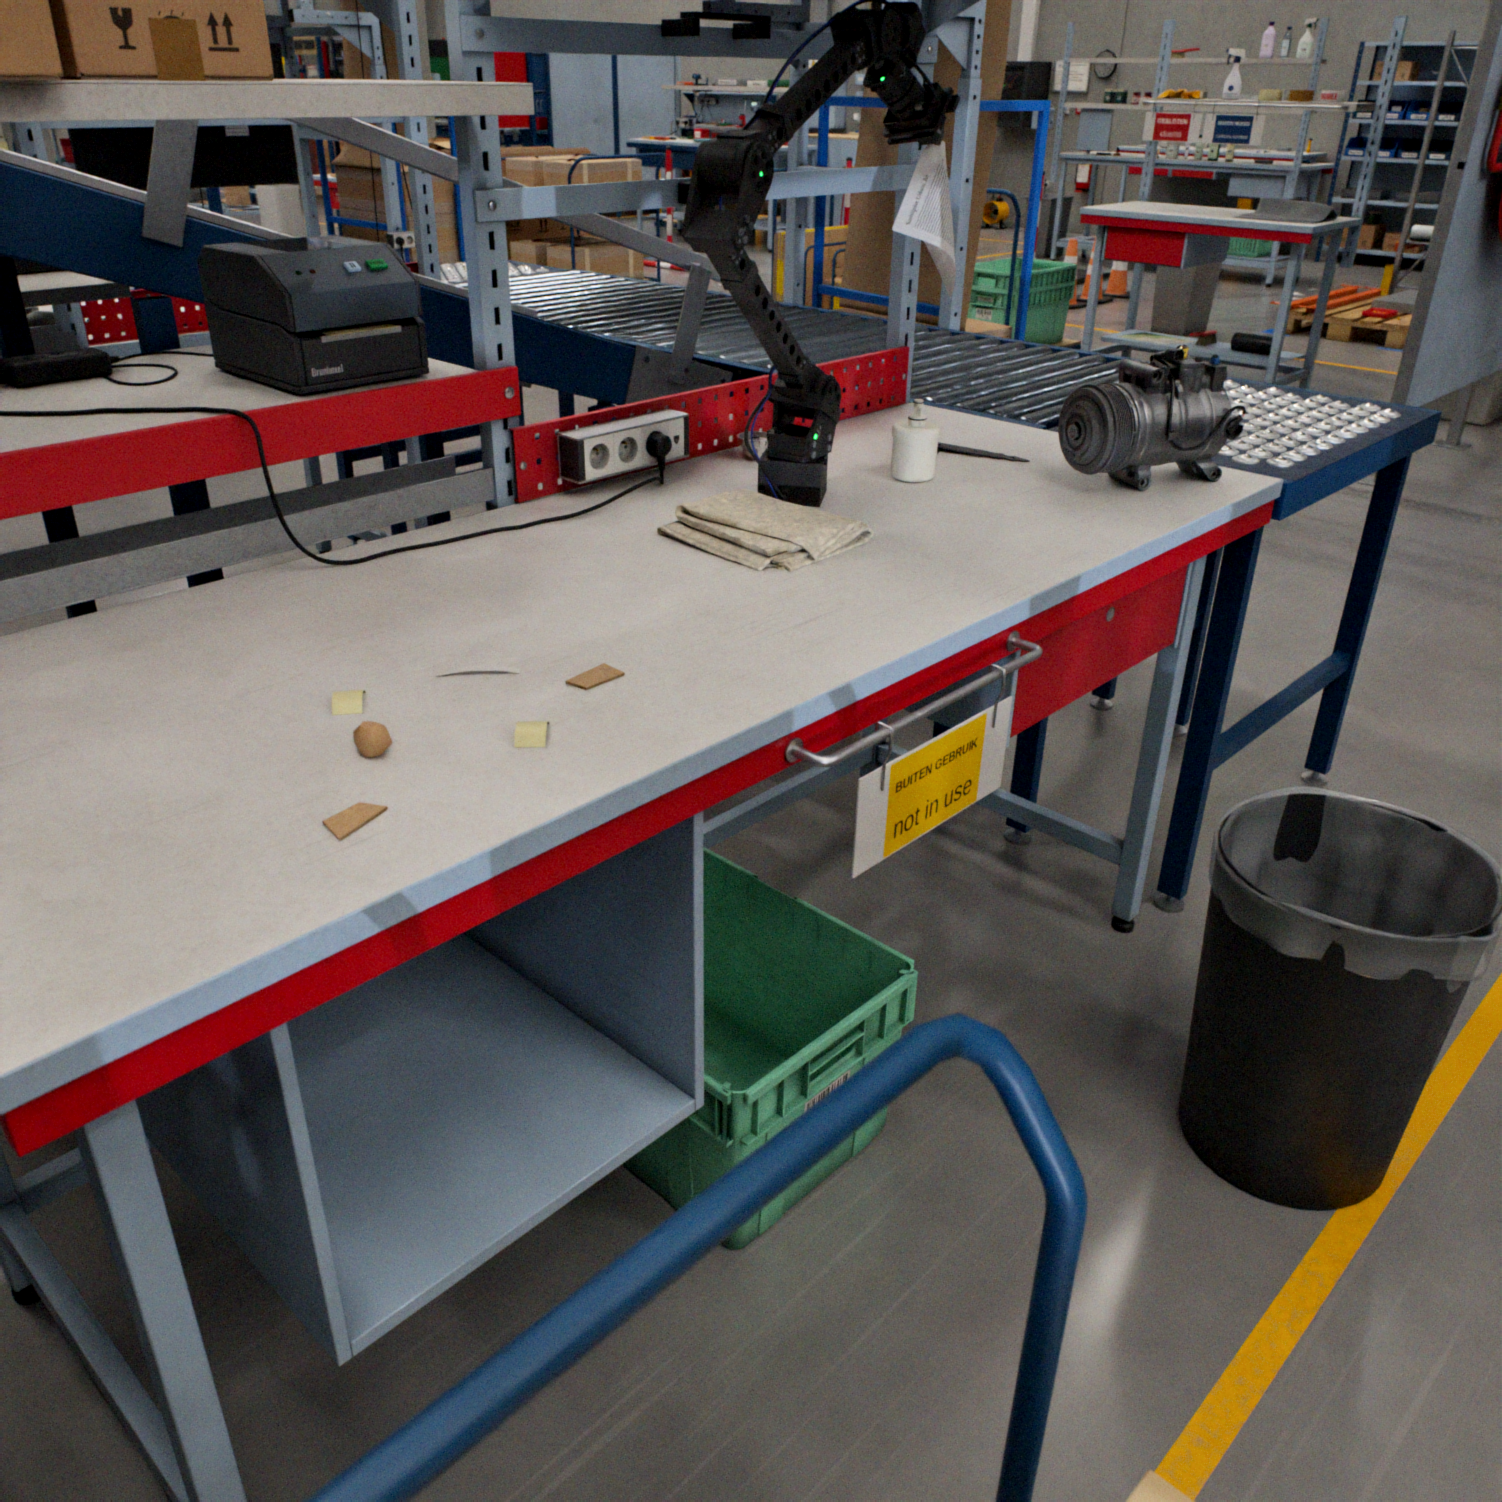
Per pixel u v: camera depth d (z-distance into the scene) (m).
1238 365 6.763
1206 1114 1.933
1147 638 2.003
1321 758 3.006
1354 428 2.449
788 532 1.723
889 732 1.392
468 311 2.326
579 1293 0.579
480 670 1.396
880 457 2.196
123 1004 0.892
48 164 2.338
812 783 2.676
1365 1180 1.868
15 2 1.127
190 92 1.288
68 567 1.500
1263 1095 1.822
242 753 1.220
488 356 1.817
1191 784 2.439
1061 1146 0.768
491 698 1.334
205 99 1.300
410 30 3.239
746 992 2.180
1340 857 1.972
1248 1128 1.864
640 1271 0.590
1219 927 1.819
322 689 1.348
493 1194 1.378
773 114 1.657
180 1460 1.175
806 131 4.456
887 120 1.968
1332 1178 1.849
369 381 1.728
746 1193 0.634
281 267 1.637
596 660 1.423
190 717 1.287
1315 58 9.534
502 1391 0.538
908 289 2.483
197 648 1.440
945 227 2.026
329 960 0.999
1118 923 2.496
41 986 0.908
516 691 1.350
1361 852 1.955
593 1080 1.536
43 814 1.117
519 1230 1.347
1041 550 1.773
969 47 3.784
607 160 8.554
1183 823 2.480
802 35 2.036
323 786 1.166
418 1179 1.396
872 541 1.799
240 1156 1.211
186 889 1.017
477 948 1.764
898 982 1.844
